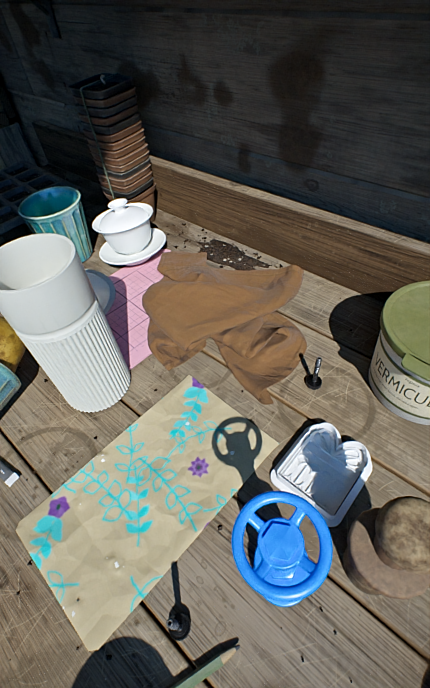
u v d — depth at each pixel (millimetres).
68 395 388
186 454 369
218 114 512
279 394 408
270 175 517
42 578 310
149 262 582
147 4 481
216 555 310
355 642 266
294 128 451
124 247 546
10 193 687
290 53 401
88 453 382
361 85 375
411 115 362
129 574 303
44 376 455
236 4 406
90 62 619
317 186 479
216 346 462
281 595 177
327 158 446
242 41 428
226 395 414
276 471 348
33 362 471
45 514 341
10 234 632
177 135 591
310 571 184
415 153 380
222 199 564
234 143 524
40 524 336
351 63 369
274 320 479
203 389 418
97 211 713
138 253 575
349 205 465
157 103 575
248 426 383
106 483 356
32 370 463
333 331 461
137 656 271
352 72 373
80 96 503
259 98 457
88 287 321
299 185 496
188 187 600
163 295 469
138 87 581
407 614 274
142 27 507
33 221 522
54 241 324
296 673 258
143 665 267
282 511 329
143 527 327
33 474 372
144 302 471
